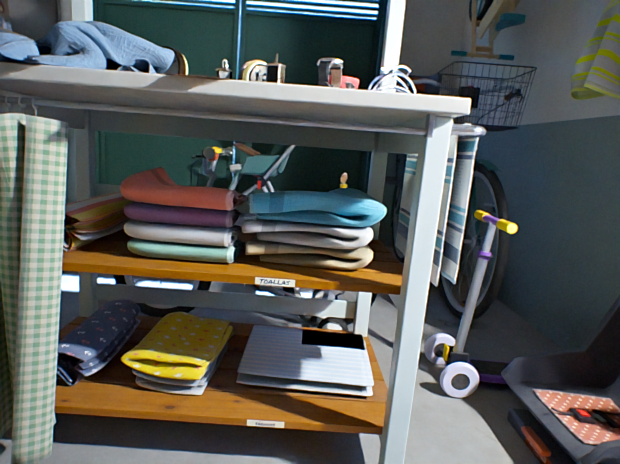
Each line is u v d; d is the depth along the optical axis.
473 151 0.905
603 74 1.361
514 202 2.282
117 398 1.017
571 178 1.825
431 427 1.209
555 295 1.875
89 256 0.963
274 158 2.869
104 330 1.150
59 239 0.811
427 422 1.230
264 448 1.075
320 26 3.371
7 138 0.748
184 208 0.967
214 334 1.261
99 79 0.733
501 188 1.654
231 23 3.369
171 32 3.383
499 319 2.083
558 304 1.849
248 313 1.922
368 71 3.436
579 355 1.230
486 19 2.234
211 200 0.929
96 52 0.801
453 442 1.152
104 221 1.081
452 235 0.992
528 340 1.860
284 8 3.342
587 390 1.213
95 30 0.826
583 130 1.770
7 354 0.903
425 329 1.894
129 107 0.770
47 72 0.731
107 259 0.951
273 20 3.363
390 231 3.512
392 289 0.916
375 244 1.321
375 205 0.968
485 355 1.684
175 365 1.051
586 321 1.670
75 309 1.823
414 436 1.165
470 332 1.899
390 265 1.085
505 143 2.429
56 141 0.784
